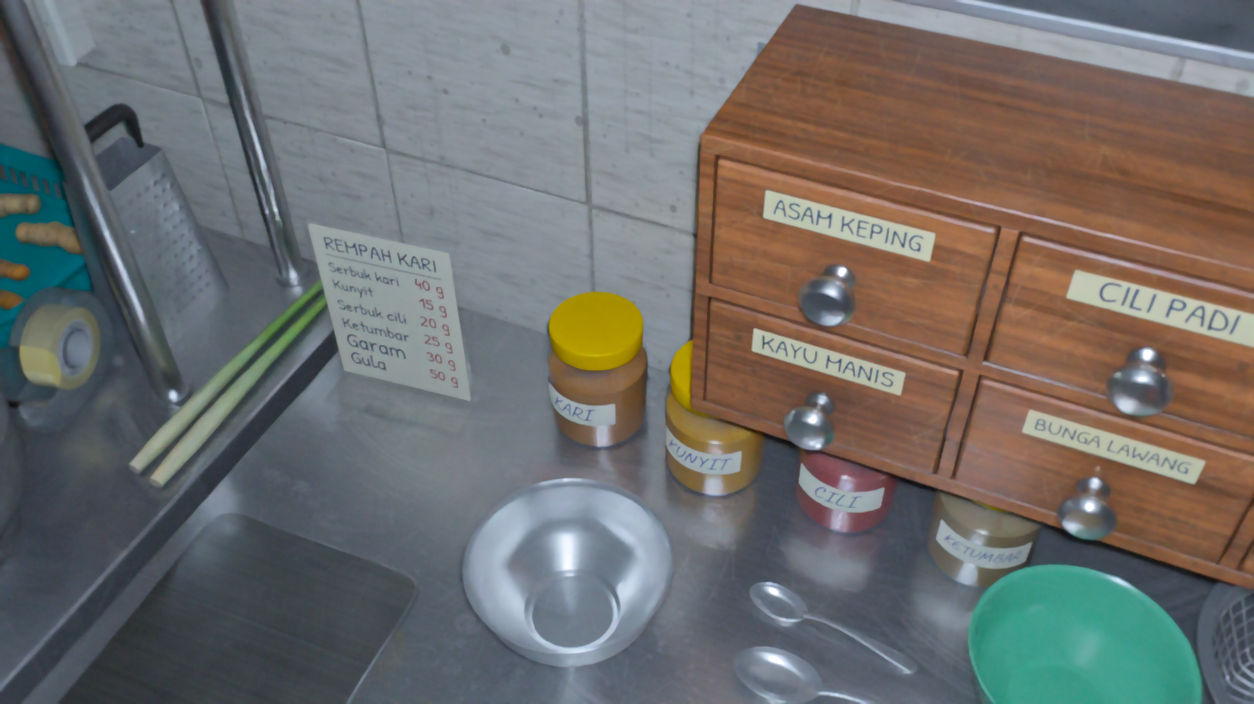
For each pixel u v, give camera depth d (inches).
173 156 47.59
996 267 26.44
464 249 43.93
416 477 39.81
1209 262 24.23
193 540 37.16
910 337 28.68
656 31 34.28
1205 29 28.54
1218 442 27.03
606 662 34.82
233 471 40.04
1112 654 33.95
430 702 33.95
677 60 34.62
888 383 29.93
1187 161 26.57
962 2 29.79
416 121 40.65
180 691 33.47
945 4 30.00
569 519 36.83
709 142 27.49
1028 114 27.94
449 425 41.46
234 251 48.24
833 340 29.78
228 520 37.70
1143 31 28.51
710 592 36.52
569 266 42.20
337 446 40.80
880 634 35.45
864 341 29.59
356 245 38.23
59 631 35.92
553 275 42.85
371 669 34.00
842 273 28.06
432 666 34.76
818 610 36.05
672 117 36.03
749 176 27.54
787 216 27.81
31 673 35.34
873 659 34.86
